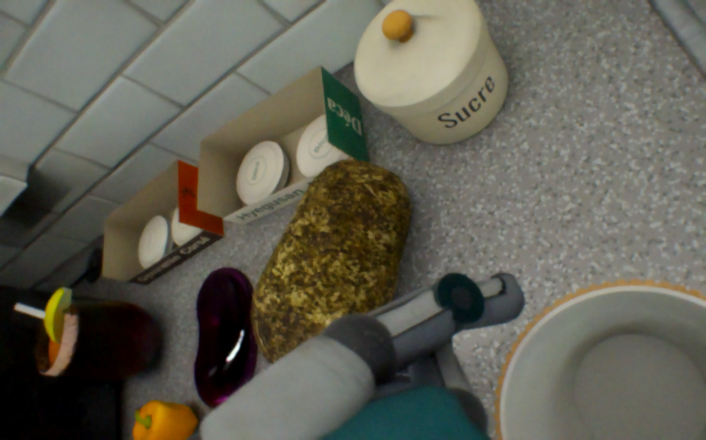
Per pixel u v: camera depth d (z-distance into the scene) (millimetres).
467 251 304
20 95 369
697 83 244
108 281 601
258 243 431
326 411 85
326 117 337
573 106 286
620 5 284
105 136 445
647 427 212
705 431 194
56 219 581
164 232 509
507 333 272
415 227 333
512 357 165
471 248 303
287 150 442
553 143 288
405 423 86
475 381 275
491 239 296
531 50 315
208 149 441
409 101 275
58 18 310
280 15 356
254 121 417
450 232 315
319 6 355
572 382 236
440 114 291
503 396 162
